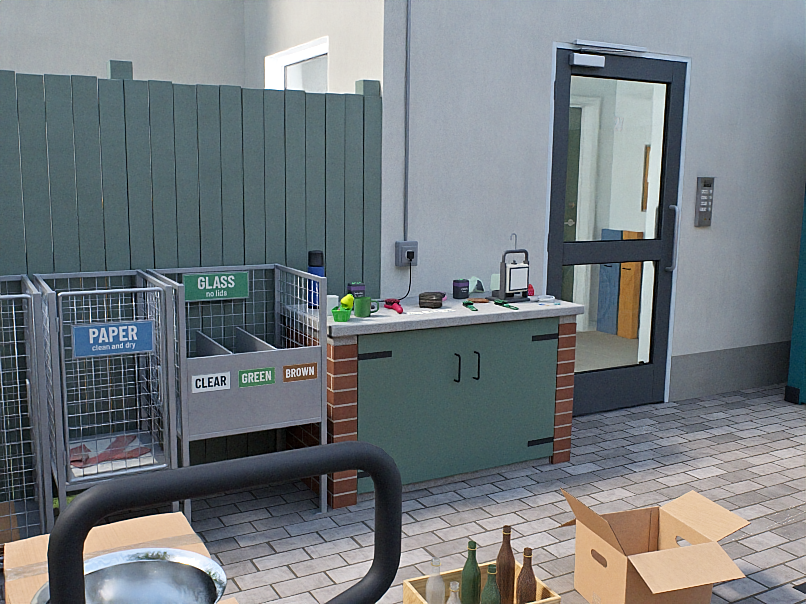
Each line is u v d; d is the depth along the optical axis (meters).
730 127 5.084
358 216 3.924
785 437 4.496
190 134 3.478
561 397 3.975
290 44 4.861
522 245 4.420
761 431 4.596
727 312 5.321
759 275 5.424
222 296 3.602
